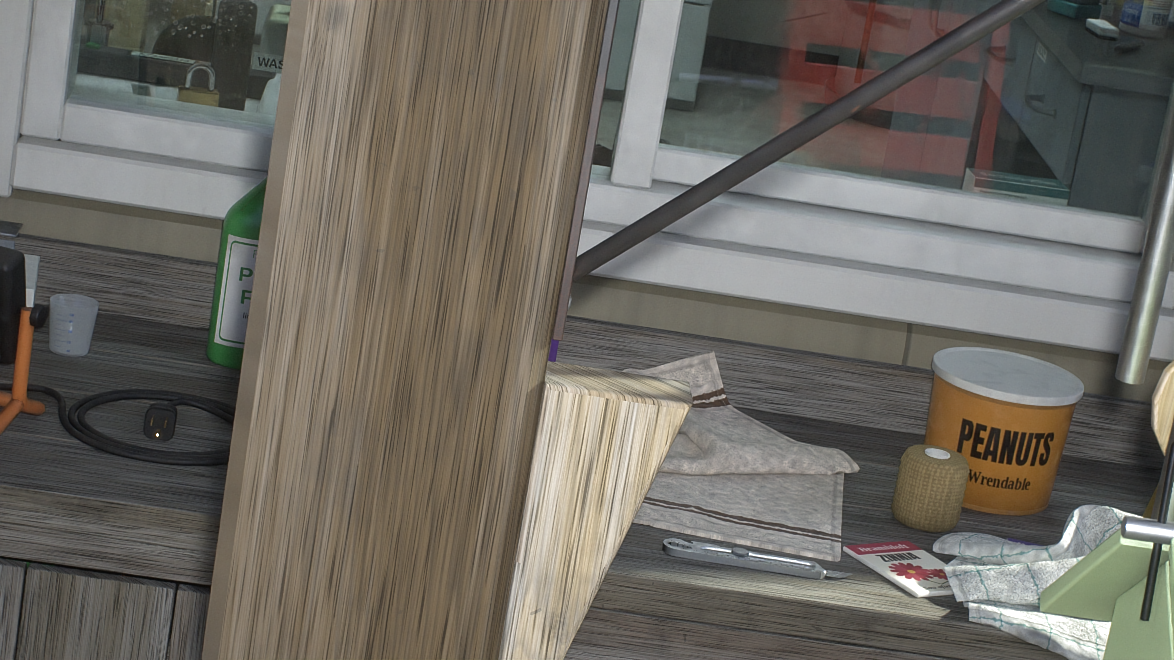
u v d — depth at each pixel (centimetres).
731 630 269.6
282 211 135.5
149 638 268.5
